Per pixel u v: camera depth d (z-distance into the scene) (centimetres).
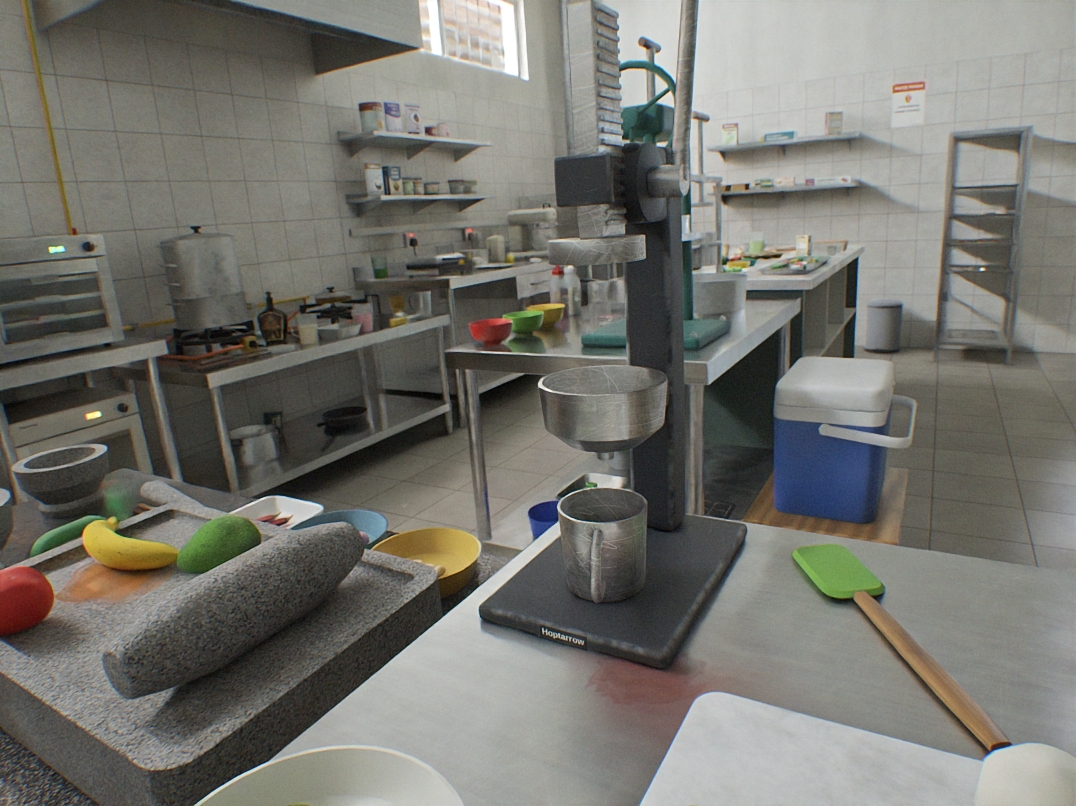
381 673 48.7
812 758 36.9
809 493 168.9
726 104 531.1
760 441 271.1
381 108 374.4
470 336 497.2
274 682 50.8
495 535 204.9
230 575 55.0
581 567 53.1
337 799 37.3
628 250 47.3
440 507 278.4
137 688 47.7
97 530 73.7
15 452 201.5
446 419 371.8
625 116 152.8
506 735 41.9
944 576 55.6
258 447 290.3
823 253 360.7
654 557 59.8
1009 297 446.0
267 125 335.0
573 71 46.4
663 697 44.3
